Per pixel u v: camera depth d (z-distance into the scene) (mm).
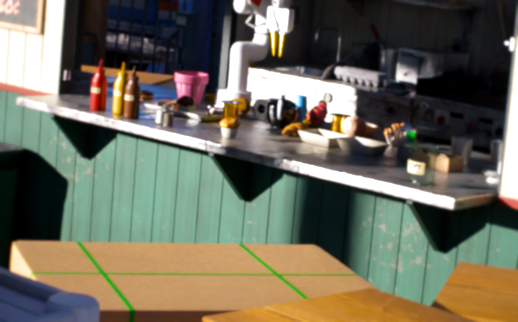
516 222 4916
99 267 3890
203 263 4032
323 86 7797
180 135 5588
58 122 6133
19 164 6497
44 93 6449
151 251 4114
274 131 5867
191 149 5889
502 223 4953
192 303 3629
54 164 6446
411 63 7824
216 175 5809
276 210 5615
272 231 5636
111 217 6231
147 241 6091
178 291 3727
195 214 5899
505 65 7768
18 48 6558
